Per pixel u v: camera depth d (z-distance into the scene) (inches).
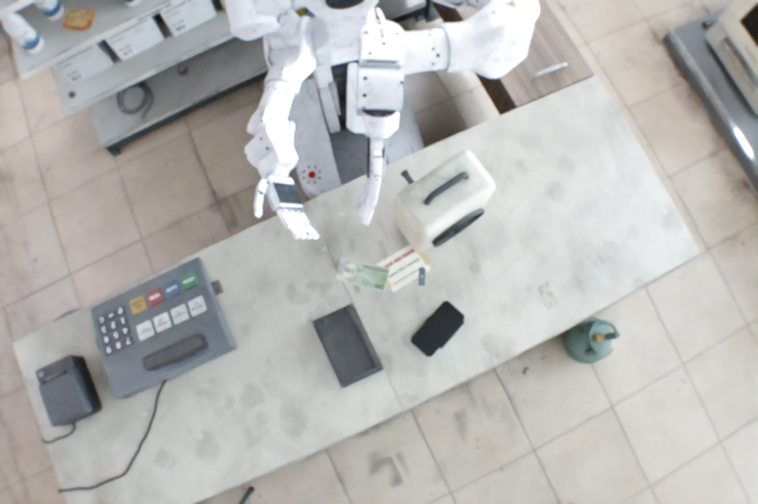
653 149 106.70
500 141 67.51
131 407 61.25
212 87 103.91
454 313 62.35
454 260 64.45
